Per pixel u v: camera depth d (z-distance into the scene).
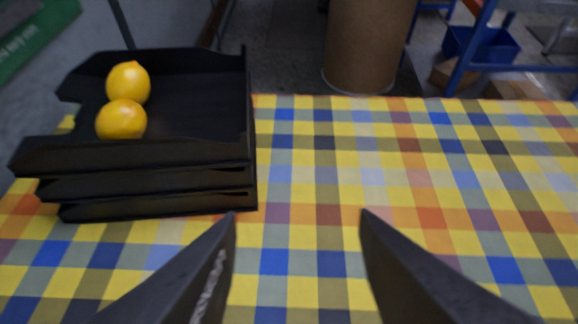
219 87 0.587
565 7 1.367
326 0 3.438
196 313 0.067
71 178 0.463
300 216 0.563
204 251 0.074
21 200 0.585
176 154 0.447
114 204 0.521
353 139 0.694
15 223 0.553
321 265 0.503
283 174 0.628
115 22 1.150
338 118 0.741
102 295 0.472
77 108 0.764
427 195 0.594
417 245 0.075
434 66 2.199
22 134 0.775
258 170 0.635
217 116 0.532
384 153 0.666
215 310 0.078
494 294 0.057
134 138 0.417
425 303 0.060
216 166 0.467
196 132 0.505
